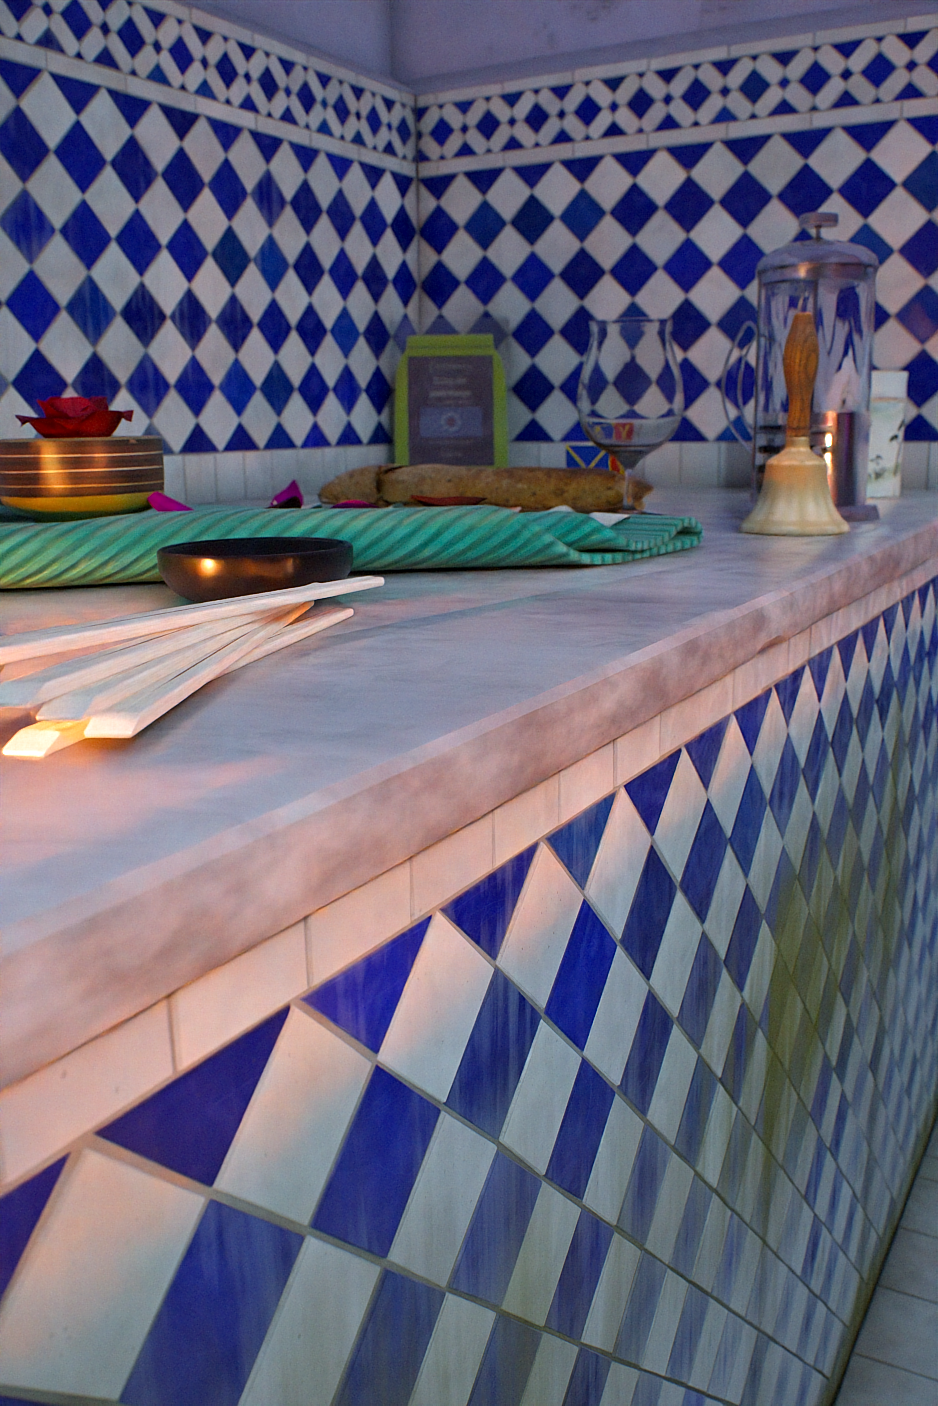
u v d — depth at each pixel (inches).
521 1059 17.28
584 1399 20.88
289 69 55.41
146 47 47.88
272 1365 12.64
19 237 43.67
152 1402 11.07
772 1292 32.77
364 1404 14.37
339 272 60.23
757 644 23.18
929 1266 50.24
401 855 12.77
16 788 11.70
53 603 23.90
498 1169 16.95
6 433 44.07
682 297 59.48
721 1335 28.62
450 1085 15.45
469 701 15.04
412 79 65.27
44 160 44.31
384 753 12.80
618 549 29.03
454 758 13.54
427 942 14.65
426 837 13.15
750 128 56.26
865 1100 42.27
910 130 52.95
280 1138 12.41
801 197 55.78
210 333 52.76
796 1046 32.21
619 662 17.70
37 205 44.20
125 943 9.35
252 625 18.21
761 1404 33.08
